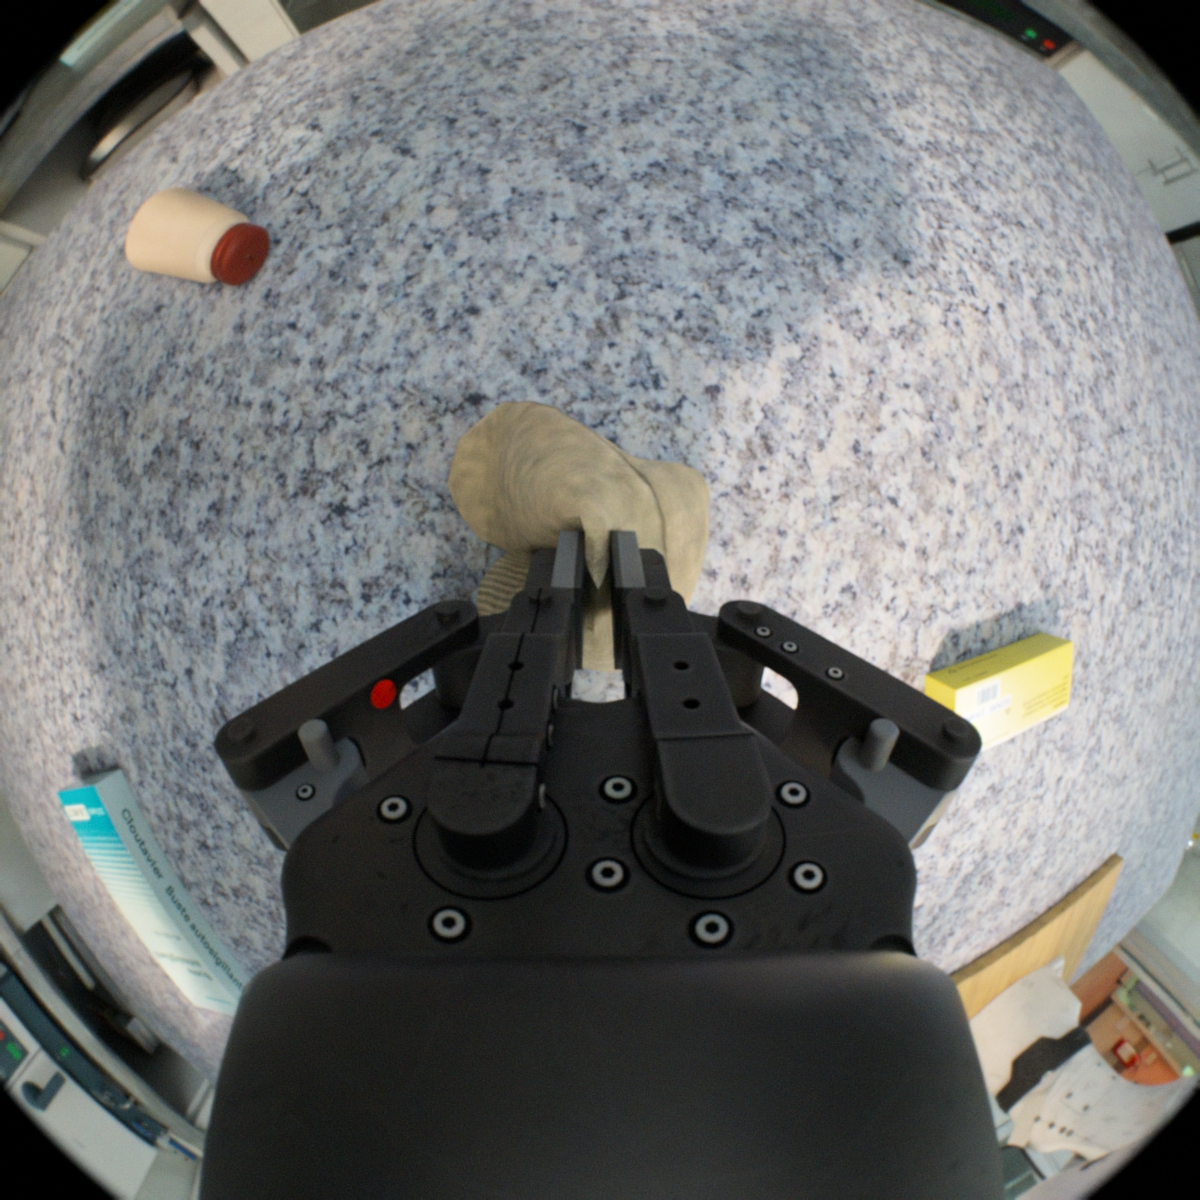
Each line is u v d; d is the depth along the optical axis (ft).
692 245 0.725
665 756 0.194
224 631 0.805
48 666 0.810
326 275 0.716
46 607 0.787
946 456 0.781
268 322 0.724
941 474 0.786
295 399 0.750
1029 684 0.738
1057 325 0.733
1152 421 0.760
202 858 0.884
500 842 0.166
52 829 0.898
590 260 0.729
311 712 0.244
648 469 0.545
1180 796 0.973
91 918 0.962
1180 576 0.828
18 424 0.702
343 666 0.282
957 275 0.725
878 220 0.711
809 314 0.745
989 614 0.825
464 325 0.742
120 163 0.579
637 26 0.620
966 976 0.944
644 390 0.763
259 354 0.733
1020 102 0.591
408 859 0.177
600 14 0.609
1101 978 4.905
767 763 0.225
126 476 0.753
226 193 0.662
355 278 0.720
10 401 0.685
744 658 0.330
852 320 0.745
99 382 0.713
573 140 0.686
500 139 0.681
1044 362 0.748
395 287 0.727
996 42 0.513
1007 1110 0.550
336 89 0.627
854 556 0.805
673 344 0.753
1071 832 0.929
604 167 0.698
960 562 0.809
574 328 0.747
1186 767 0.949
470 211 0.708
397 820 0.193
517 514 0.606
